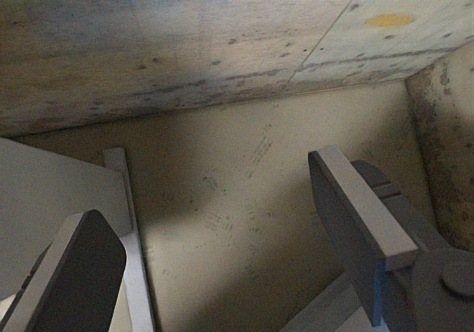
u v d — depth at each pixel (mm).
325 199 70
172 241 908
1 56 458
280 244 950
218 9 450
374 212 52
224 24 495
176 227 913
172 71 640
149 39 496
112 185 735
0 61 471
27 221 347
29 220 352
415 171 1033
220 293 914
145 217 903
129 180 892
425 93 974
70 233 70
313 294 952
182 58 588
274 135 976
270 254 944
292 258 952
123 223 773
